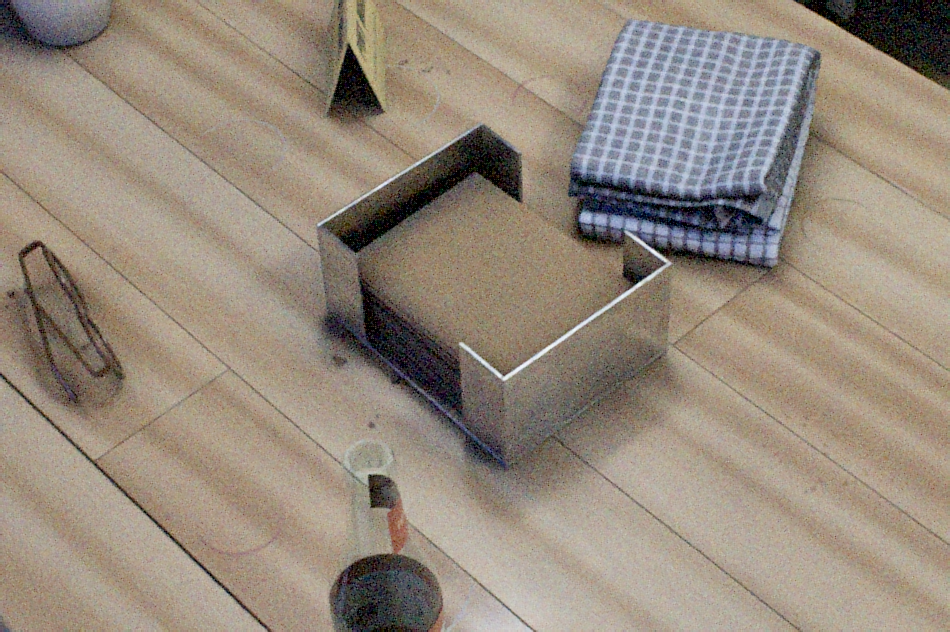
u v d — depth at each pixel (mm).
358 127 1477
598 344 1248
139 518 1239
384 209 1327
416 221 1336
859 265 1366
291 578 1205
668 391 1295
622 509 1232
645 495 1239
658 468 1253
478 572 1203
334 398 1300
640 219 1370
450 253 1314
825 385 1295
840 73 1502
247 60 1533
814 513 1225
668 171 1348
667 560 1205
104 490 1254
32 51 1549
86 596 1200
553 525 1225
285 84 1513
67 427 1290
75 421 1294
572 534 1220
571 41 1537
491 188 1355
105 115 1495
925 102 1477
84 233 1411
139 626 1185
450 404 1288
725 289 1355
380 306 1307
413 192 1339
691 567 1201
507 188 1365
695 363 1311
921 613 1174
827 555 1204
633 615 1179
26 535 1233
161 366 1323
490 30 1549
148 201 1431
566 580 1197
